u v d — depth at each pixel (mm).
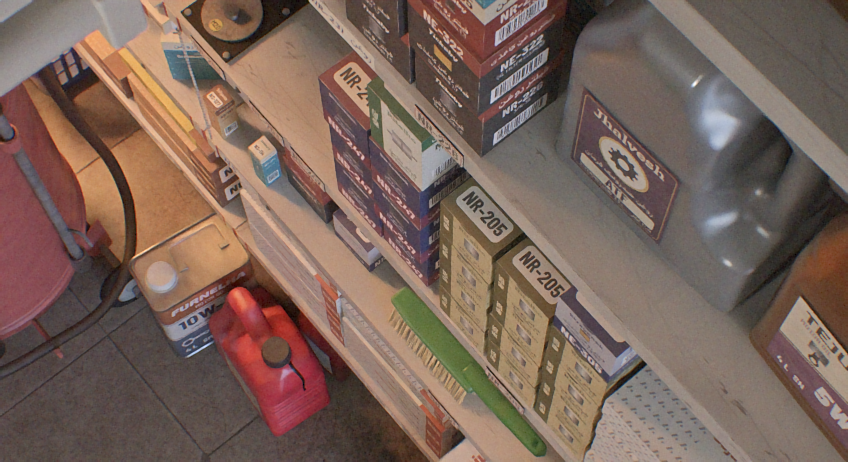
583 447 1665
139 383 2834
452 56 1204
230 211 2614
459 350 2075
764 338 1235
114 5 580
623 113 1159
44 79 2258
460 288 1654
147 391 2828
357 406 2815
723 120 1092
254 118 2265
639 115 1139
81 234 2513
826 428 1227
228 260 2644
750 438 1246
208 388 2829
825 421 1220
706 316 1282
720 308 1270
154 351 2854
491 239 1489
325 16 1408
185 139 2509
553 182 1324
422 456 2782
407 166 1508
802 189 1114
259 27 1903
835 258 1065
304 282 2441
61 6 575
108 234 2935
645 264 1298
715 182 1154
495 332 1653
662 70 1084
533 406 1736
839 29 844
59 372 2843
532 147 1336
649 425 1452
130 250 2744
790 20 846
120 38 600
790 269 1133
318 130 1861
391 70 1363
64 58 2914
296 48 1899
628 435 1473
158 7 2052
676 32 1074
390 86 1385
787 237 1190
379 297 2167
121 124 3014
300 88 1880
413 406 2355
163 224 2941
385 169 1570
